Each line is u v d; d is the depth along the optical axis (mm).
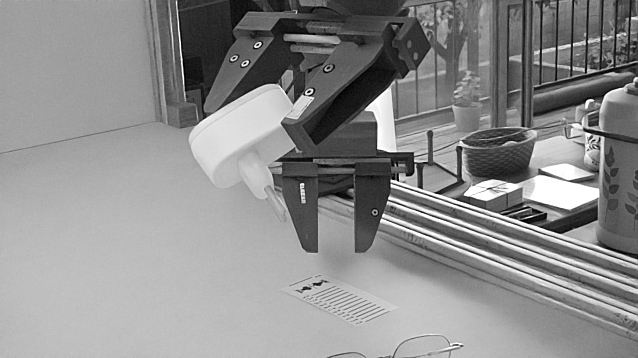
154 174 1304
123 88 1557
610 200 1790
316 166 888
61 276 970
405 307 859
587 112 2802
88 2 1491
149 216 1136
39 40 1456
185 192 1219
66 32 1479
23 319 876
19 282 961
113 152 1426
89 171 1334
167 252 1020
